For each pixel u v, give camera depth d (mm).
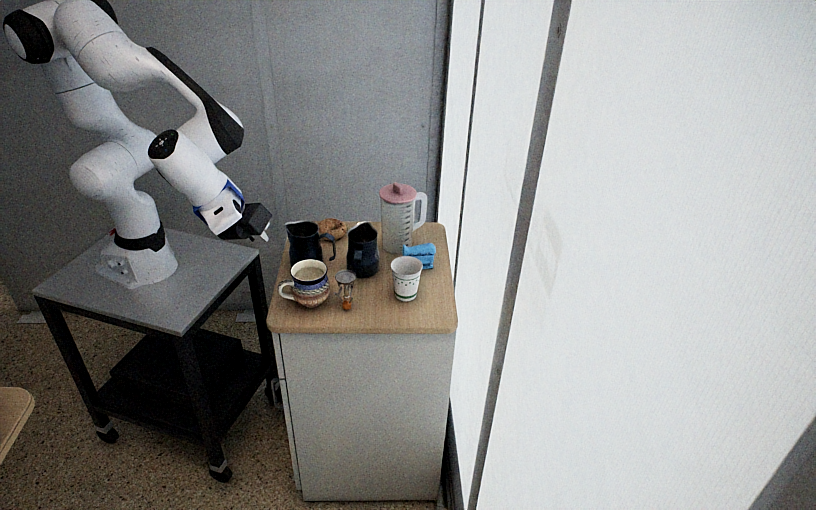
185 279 1589
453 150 1741
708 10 398
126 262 1532
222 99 1927
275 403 1554
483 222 1248
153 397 1770
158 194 2134
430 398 1497
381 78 1908
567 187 692
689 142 422
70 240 2240
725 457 377
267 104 1943
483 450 1232
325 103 1951
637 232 507
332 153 2064
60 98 1290
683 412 429
